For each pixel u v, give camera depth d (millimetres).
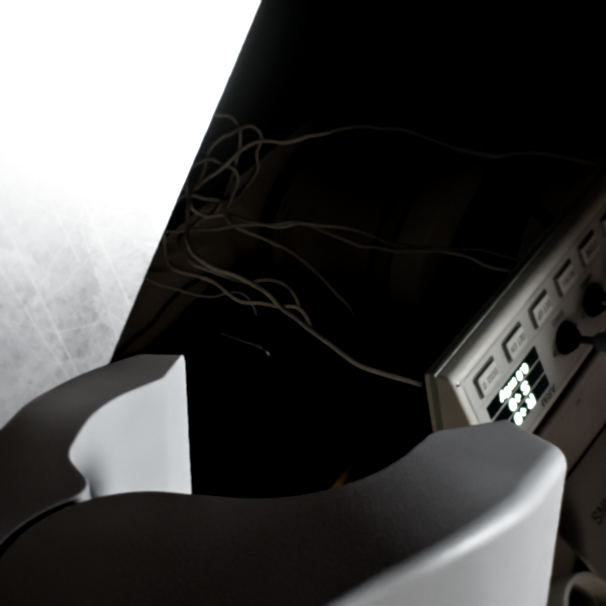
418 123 1673
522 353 973
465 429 193
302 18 1695
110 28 395
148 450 209
